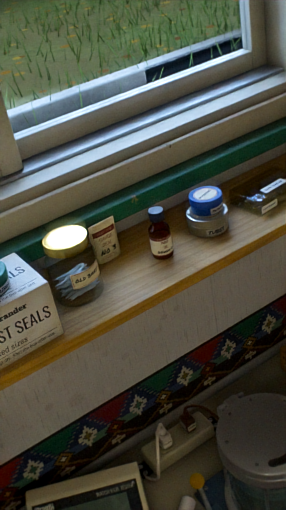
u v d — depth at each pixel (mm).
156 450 1075
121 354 1079
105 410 1112
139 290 824
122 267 878
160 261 875
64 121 937
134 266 875
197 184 1022
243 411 970
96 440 1130
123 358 1085
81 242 776
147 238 935
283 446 901
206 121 985
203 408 1126
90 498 987
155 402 1182
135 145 926
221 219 897
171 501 1075
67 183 885
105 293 831
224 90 1043
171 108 1012
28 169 895
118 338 1059
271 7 1054
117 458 1173
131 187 928
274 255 1210
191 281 840
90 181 887
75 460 1120
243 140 1006
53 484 1004
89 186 890
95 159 899
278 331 1319
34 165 904
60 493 987
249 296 1216
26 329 735
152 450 1137
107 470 1009
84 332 768
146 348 1109
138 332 1081
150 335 1101
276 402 975
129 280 848
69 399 1051
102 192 907
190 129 973
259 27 1077
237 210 961
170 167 962
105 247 886
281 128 1021
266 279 1225
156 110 1016
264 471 874
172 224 958
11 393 974
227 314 1200
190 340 1168
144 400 1162
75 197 884
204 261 856
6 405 978
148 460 1126
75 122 948
